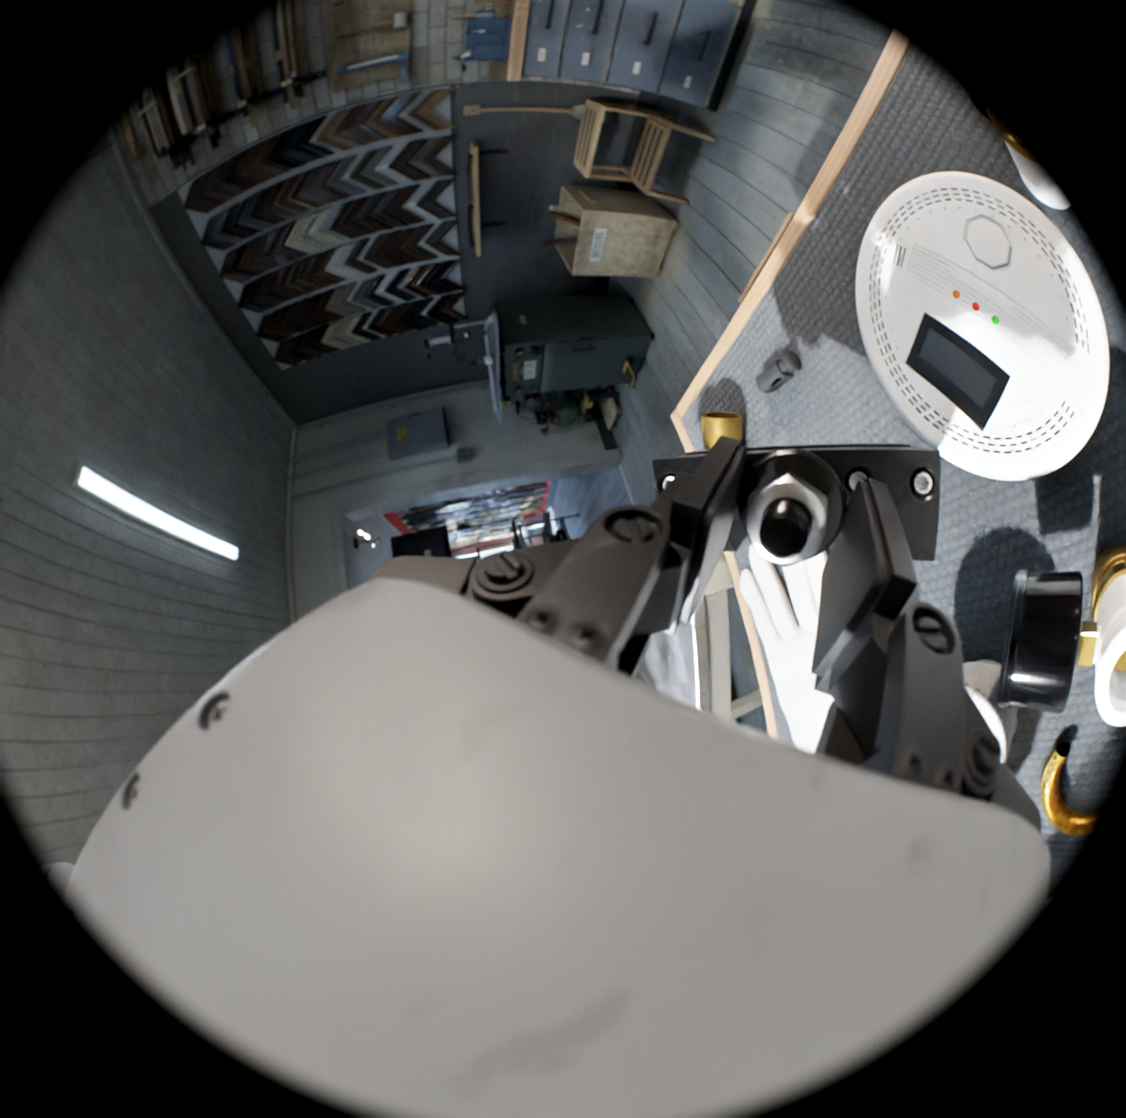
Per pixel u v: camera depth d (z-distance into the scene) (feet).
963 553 0.281
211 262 2.996
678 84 1.518
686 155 2.954
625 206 3.833
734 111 1.734
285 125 1.495
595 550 0.168
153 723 2.189
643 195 4.129
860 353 0.389
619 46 1.042
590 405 8.383
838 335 0.418
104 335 1.445
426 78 1.723
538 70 1.390
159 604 2.998
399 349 7.396
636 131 3.223
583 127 2.782
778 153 1.754
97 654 1.563
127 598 2.344
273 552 6.775
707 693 1.076
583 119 2.668
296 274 4.289
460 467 8.555
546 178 4.148
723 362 0.750
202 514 4.375
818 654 0.188
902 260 0.188
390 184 3.428
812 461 0.224
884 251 0.204
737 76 1.207
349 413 8.716
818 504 0.188
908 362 0.248
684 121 2.494
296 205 2.996
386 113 2.091
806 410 0.552
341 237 4.083
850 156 0.186
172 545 3.493
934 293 0.169
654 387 6.524
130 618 2.331
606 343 5.826
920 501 0.197
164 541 3.306
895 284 0.215
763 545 0.194
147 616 2.687
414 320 6.611
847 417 0.462
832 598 0.202
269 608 6.163
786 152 1.659
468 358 8.445
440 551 8.917
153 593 2.905
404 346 7.362
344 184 3.070
